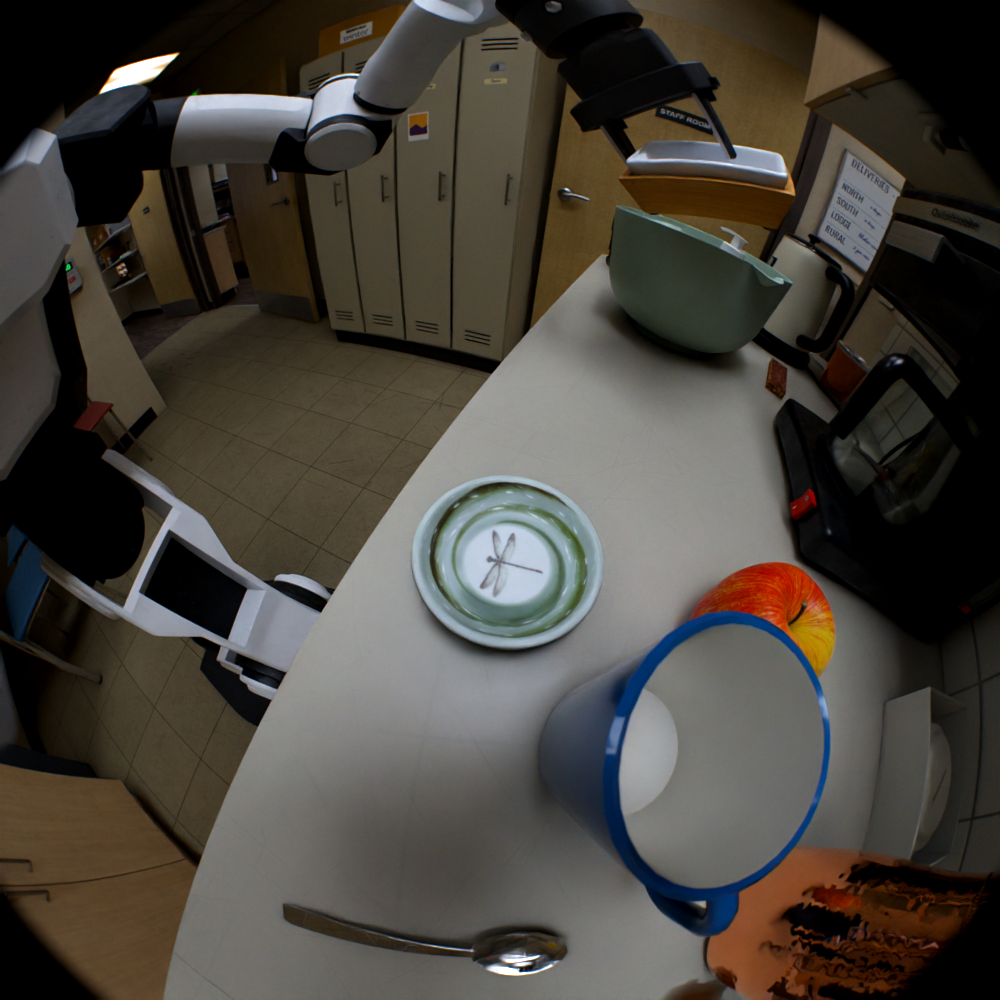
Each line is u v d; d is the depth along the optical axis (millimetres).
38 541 125
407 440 1494
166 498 289
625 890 102
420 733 142
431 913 94
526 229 1158
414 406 1620
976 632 112
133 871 242
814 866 67
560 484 224
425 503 209
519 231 1109
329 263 1437
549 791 122
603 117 122
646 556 201
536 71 462
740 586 133
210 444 1432
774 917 55
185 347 2064
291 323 2145
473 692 155
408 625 169
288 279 1859
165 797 608
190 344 2086
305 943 71
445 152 837
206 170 2299
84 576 206
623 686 75
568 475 229
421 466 224
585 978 71
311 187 1031
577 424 258
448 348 1742
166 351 2067
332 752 132
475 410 257
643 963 73
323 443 1460
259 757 124
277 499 1284
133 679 799
